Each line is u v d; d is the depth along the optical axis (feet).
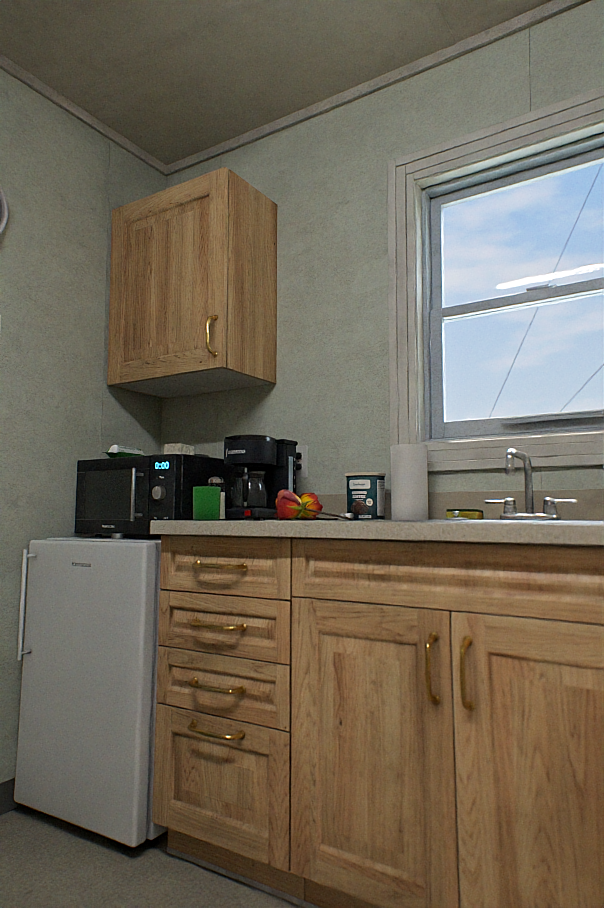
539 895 3.895
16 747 6.683
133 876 5.387
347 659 4.724
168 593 5.762
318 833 4.735
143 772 5.678
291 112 7.831
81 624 6.191
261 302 7.494
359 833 4.554
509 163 6.515
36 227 7.213
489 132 6.429
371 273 7.090
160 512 6.426
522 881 3.952
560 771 3.884
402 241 6.867
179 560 5.732
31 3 6.275
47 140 7.414
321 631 4.869
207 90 7.448
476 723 4.171
